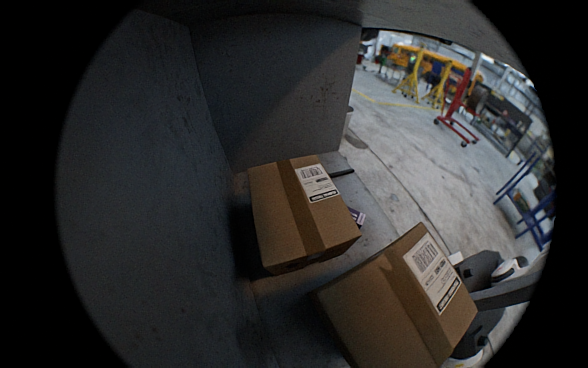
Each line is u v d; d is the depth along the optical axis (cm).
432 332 13.9
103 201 6.0
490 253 44.8
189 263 17.8
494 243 62.6
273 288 44.5
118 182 8.2
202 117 38.7
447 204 87.7
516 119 145.1
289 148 77.1
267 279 46.3
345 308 18.8
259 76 45.1
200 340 11.1
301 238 36.4
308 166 52.0
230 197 57.7
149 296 8.0
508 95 392.4
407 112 202.0
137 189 11.0
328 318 19.9
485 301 16.7
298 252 34.1
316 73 50.9
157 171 15.5
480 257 44.9
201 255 22.4
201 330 12.5
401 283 20.7
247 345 21.0
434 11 8.8
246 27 29.7
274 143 71.3
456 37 13.3
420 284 20.1
